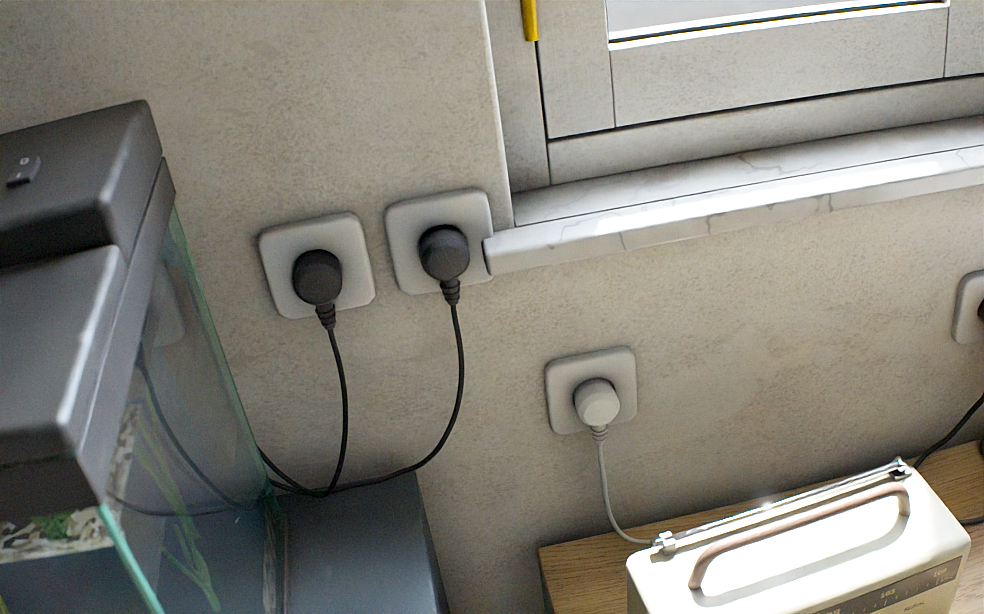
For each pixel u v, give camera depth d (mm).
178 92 670
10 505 394
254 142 700
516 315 819
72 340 422
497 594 1017
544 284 806
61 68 645
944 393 953
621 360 848
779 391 913
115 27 635
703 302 840
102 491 404
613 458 928
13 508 395
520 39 741
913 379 934
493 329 824
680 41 761
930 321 894
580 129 793
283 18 652
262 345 800
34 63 639
